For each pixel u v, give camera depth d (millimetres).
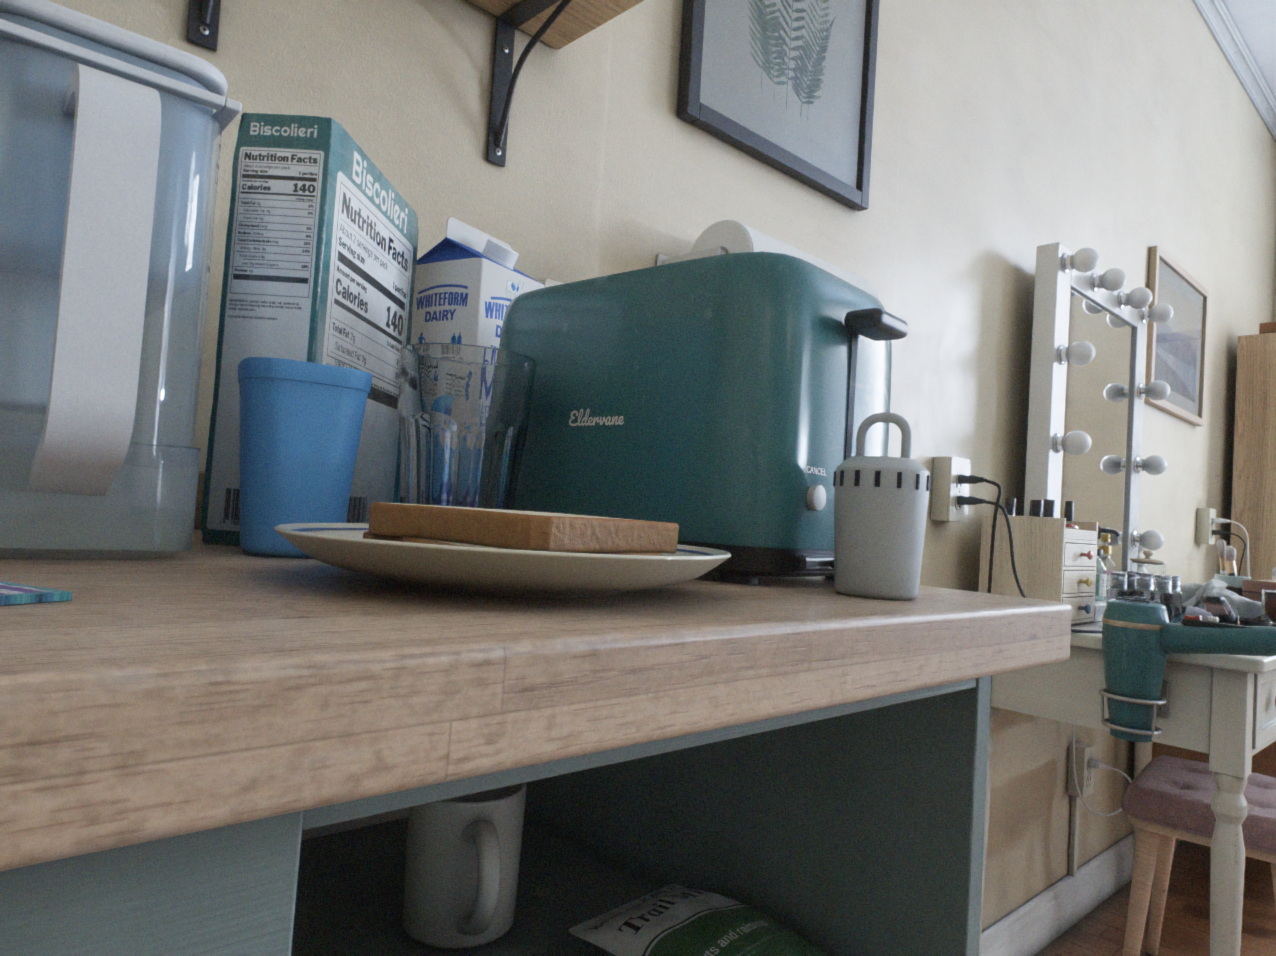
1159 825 1569
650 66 1019
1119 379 1967
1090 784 1992
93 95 307
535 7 836
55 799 149
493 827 536
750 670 282
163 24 658
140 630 197
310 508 428
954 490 1503
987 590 1462
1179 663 1298
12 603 222
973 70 1606
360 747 187
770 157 1152
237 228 499
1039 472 1675
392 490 647
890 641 344
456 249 679
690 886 638
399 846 701
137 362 315
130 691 156
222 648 182
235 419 493
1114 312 1916
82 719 151
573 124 939
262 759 173
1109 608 1279
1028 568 1492
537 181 906
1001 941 1707
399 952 539
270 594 279
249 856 192
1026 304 1793
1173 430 2549
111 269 309
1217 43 2818
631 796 692
